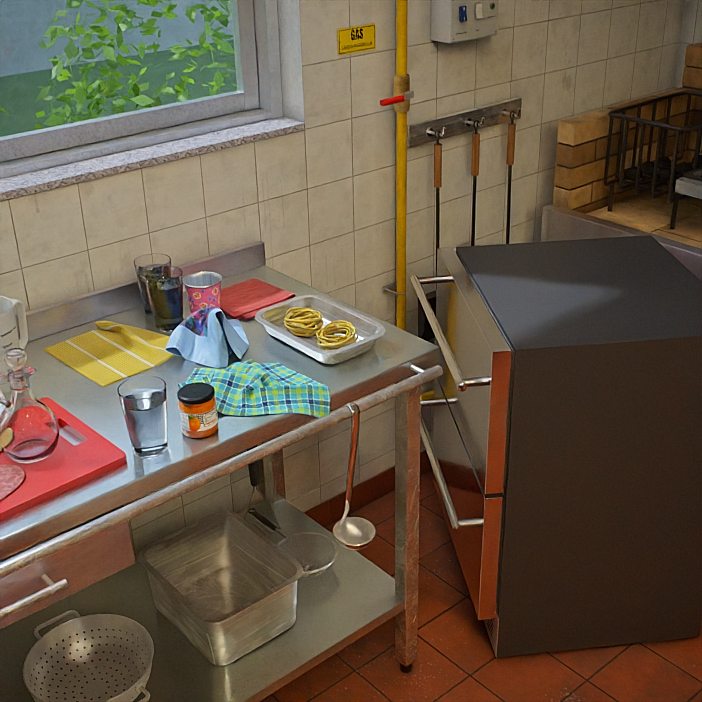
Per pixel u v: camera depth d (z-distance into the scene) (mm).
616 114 2823
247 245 2359
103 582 2372
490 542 2258
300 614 2259
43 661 2072
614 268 2404
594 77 3051
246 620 2100
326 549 2428
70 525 1542
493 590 2326
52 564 1543
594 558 2319
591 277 2358
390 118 2549
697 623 2458
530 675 2397
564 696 2336
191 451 1670
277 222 2421
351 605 2283
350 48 2380
